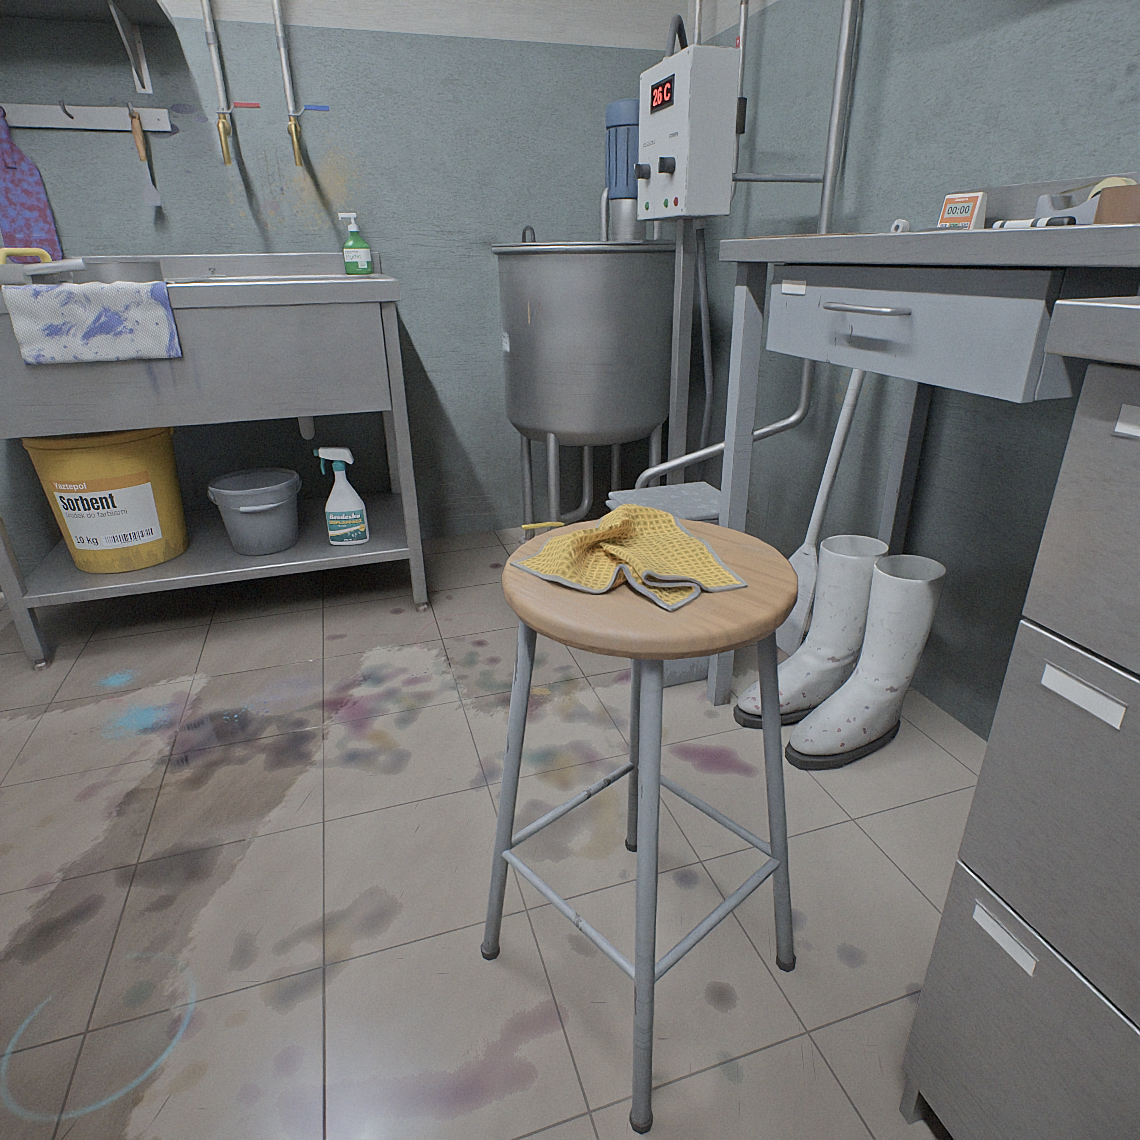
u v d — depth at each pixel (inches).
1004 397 30.85
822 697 60.11
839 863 46.64
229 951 41.37
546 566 30.08
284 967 40.38
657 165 62.30
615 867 46.60
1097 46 42.74
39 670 70.00
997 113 49.47
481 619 78.49
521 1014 37.69
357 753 57.66
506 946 41.41
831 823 49.89
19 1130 33.01
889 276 36.19
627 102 74.28
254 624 78.19
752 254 45.73
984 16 49.41
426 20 78.40
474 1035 36.72
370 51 77.91
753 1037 36.42
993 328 30.90
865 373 62.29
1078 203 44.40
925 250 32.59
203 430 86.97
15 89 70.34
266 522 74.10
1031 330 29.24
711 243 87.99
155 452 70.67
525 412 81.18
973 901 25.96
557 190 89.03
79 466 66.59
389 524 83.79
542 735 59.46
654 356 78.99
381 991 38.98
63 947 41.76
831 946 41.10
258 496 72.52
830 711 55.50
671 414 71.18
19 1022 37.69
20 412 60.92
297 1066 35.44
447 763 56.37
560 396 77.98
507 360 81.85
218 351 63.76
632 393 78.64
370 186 82.70
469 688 66.06
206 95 75.03
